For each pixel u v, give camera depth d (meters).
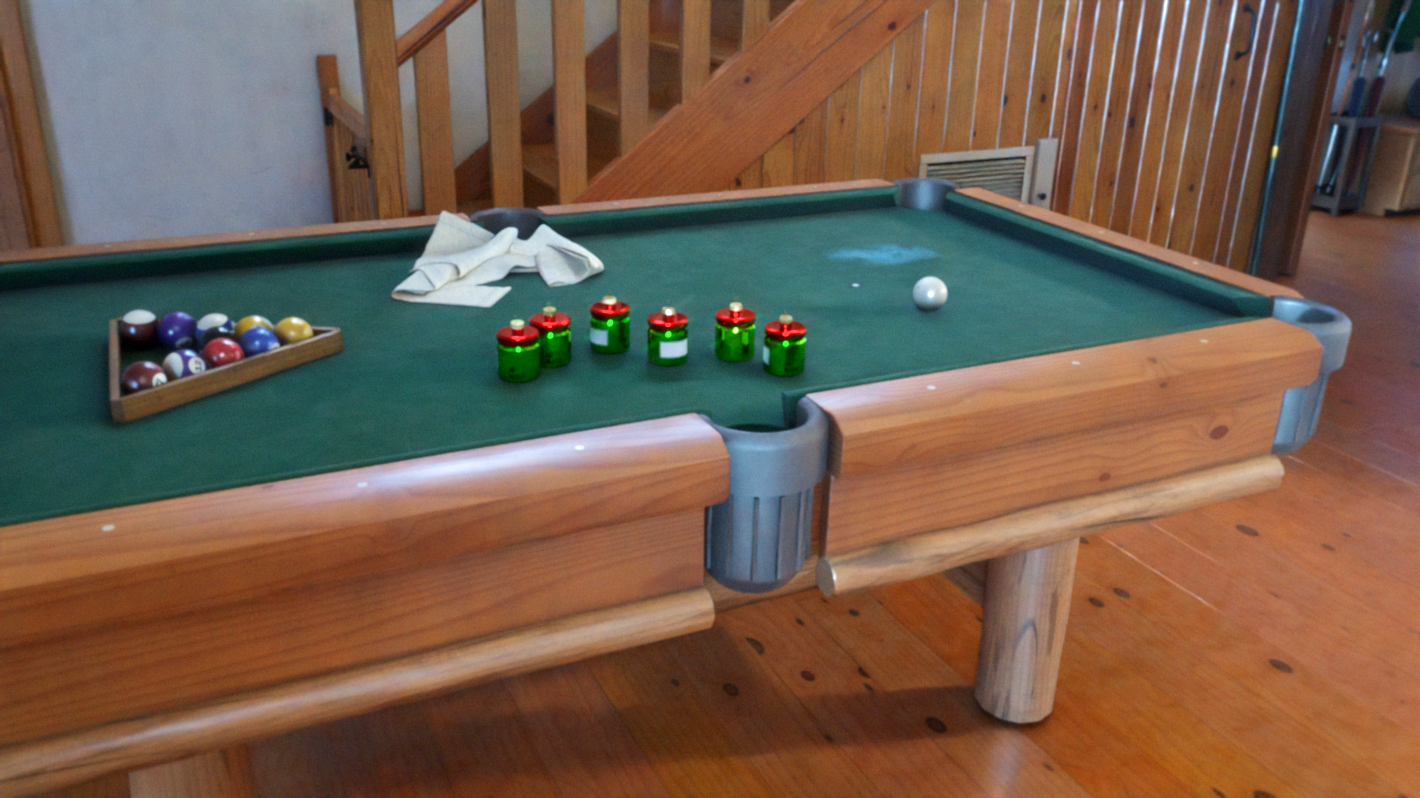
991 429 1.522
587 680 2.275
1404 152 5.973
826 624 2.472
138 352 1.724
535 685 2.257
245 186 4.015
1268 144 4.655
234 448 1.424
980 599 2.220
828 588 1.534
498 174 3.358
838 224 2.536
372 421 1.508
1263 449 1.846
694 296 2.033
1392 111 6.356
